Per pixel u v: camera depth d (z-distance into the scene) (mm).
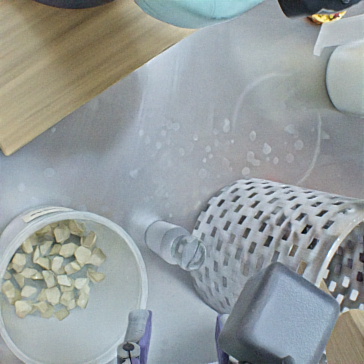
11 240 327
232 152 470
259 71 475
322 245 320
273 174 495
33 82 370
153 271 446
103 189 417
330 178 531
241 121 471
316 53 482
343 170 538
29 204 390
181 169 448
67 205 404
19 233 323
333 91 505
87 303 421
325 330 130
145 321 273
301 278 134
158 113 432
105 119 411
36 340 352
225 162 468
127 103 418
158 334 455
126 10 397
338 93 501
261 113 481
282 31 482
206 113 453
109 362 436
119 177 422
